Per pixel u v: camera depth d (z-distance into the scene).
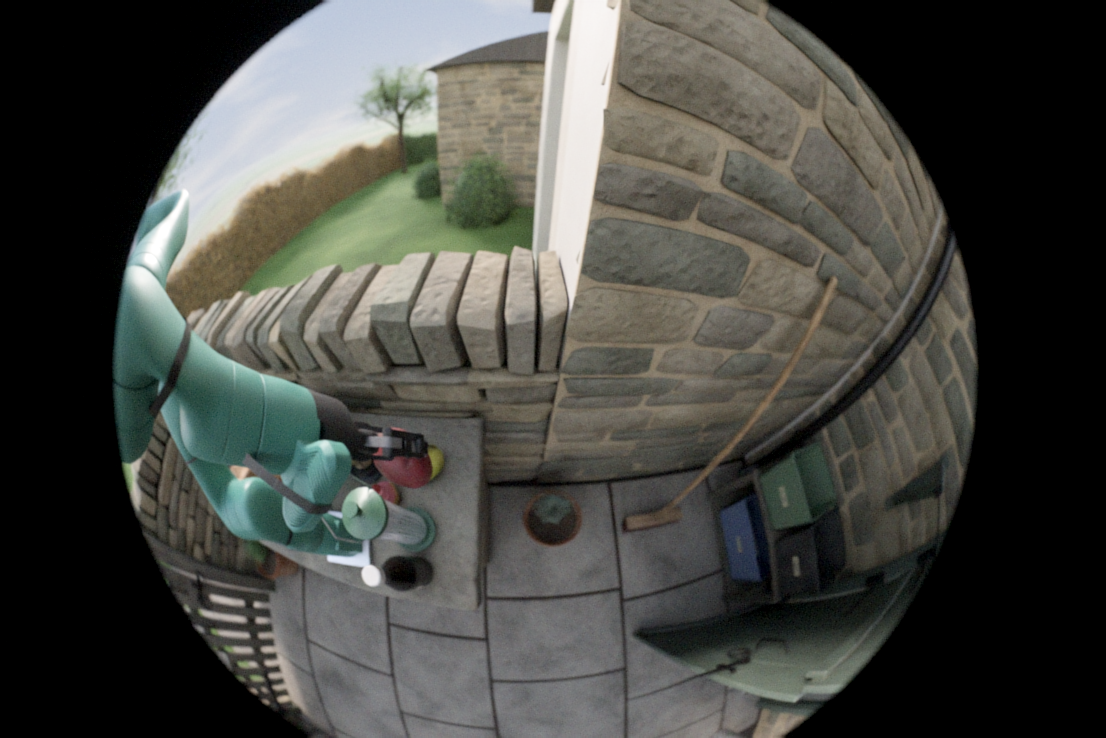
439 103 2.094
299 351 0.459
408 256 0.544
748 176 0.221
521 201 3.531
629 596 0.947
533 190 3.397
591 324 0.452
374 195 4.603
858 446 0.568
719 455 0.721
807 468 0.813
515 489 1.270
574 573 1.024
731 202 0.263
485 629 0.818
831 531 0.551
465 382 0.572
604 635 0.817
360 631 0.655
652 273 0.372
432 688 0.534
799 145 0.153
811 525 0.578
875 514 0.356
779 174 0.204
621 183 0.260
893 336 0.382
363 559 0.386
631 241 0.328
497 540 1.102
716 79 0.121
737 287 0.387
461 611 0.858
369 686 0.422
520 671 0.679
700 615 0.834
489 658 0.716
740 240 0.316
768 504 0.824
